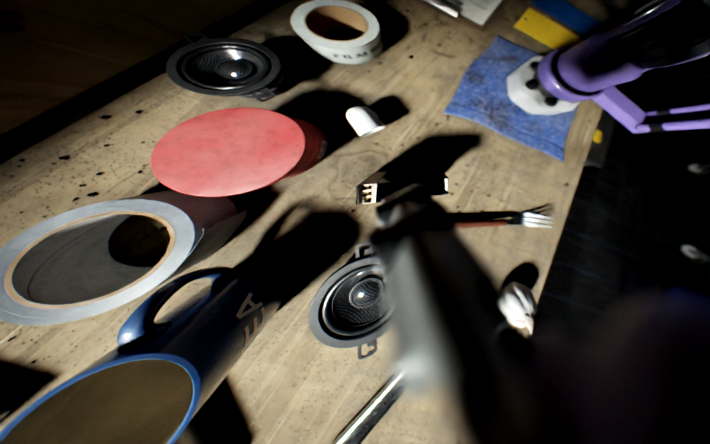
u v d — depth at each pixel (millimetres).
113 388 129
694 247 1369
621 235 1326
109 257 173
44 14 145
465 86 332
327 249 220
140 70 834
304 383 187
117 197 185
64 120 731
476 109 326
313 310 169
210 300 153
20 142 686
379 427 193
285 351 189
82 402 118
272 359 185
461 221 259
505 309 230
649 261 1334
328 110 260
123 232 180
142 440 116
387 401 194
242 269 192
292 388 184
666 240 1431
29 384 147
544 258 290
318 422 183
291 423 178
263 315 166
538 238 297
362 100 277
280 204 219
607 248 1265
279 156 181
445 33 352
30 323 131
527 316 222
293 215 219
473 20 376
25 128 698
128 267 174
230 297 159
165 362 151
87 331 160
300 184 229
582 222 1265
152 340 121
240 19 1005
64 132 187
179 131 165
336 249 222
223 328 139
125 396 130
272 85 227
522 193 310
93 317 163
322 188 234
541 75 281
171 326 131
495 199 294
